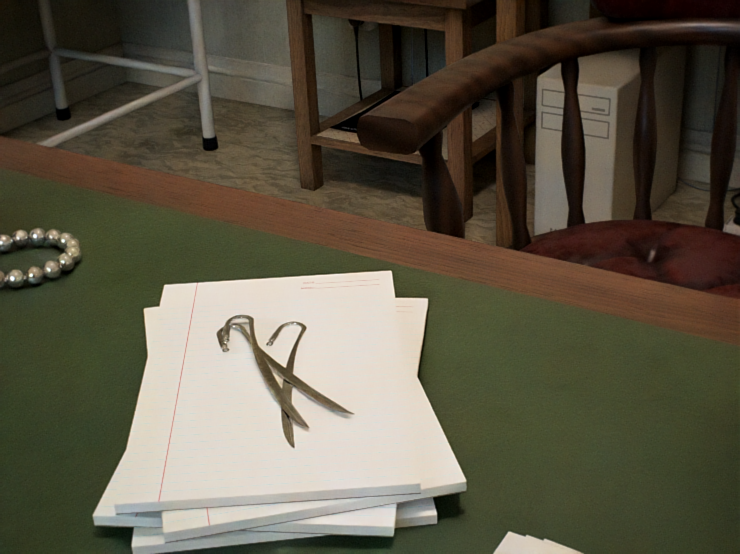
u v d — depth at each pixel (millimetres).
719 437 606
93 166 980
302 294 716
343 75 3283
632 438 608
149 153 3153
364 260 802
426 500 562
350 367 639
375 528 540
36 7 3378
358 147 2748
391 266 793
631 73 2394
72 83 3526
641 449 599
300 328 679
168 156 3128
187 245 836
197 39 3017
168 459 572
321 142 2802
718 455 592
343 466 561
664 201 2732
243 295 718
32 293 781
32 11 3368
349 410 603
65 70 3503
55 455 618
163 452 578
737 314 717
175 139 3239
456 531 550
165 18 3552
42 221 884
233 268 801
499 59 1390
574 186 1510
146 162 3096
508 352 688
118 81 3686
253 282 733
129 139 3254
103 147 3208
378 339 665
